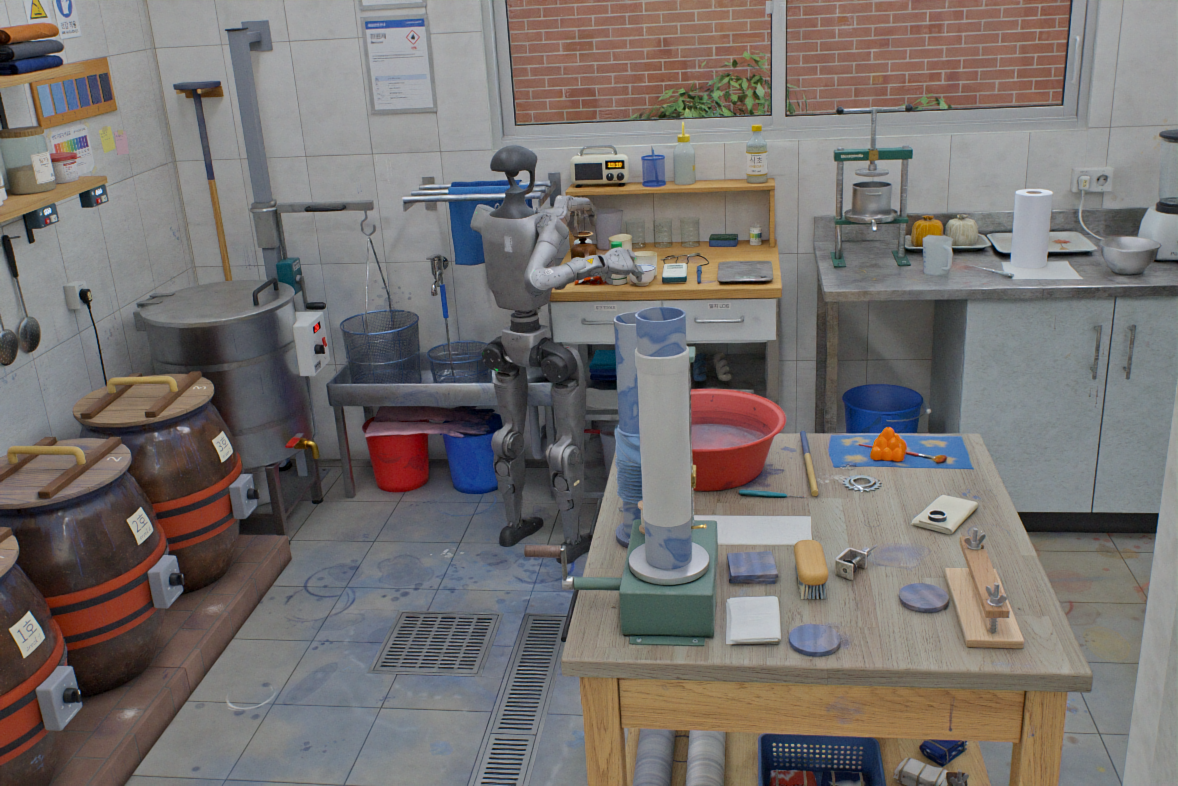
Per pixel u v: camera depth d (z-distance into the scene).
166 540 3.098
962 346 3.491
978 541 1.917
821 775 2.333
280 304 3.716
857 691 1.794
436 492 4.242
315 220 4.221
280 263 4.077
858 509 2.217
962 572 1.948
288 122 4.101
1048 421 3.508
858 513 2.202
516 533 3.828
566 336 3.609
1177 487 0.266
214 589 3.486
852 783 2.261
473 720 2.959
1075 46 3.701
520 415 3.723
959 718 1.788
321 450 4.566
